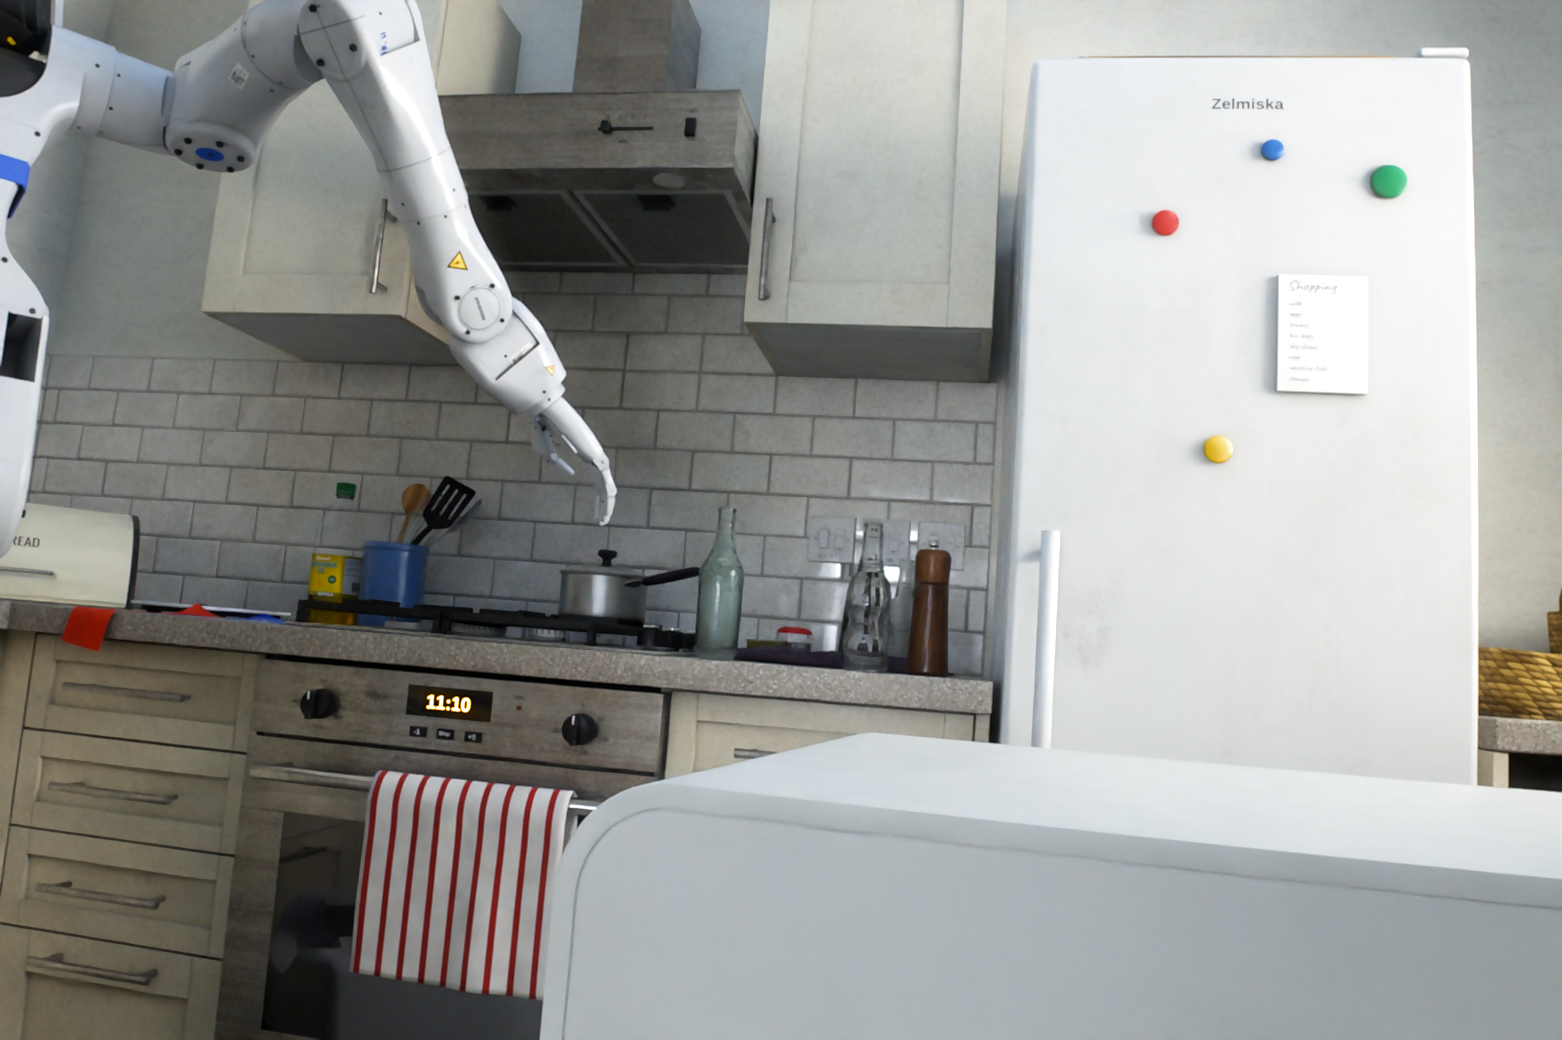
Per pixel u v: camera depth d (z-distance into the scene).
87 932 1.547
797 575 2.033
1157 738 1.303
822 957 0.368
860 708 1.412
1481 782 1.318
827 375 2.068
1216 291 1.362
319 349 2.156
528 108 1.732
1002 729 1.338
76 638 1.559
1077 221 1.403
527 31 2.287
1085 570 1.343
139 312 2.351
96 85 1.138
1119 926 0.343
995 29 1.770
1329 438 1.317
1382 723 1.264
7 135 1.069
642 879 0.389
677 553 2.076
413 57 1.104
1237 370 1.345
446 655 1.471
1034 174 1.422
